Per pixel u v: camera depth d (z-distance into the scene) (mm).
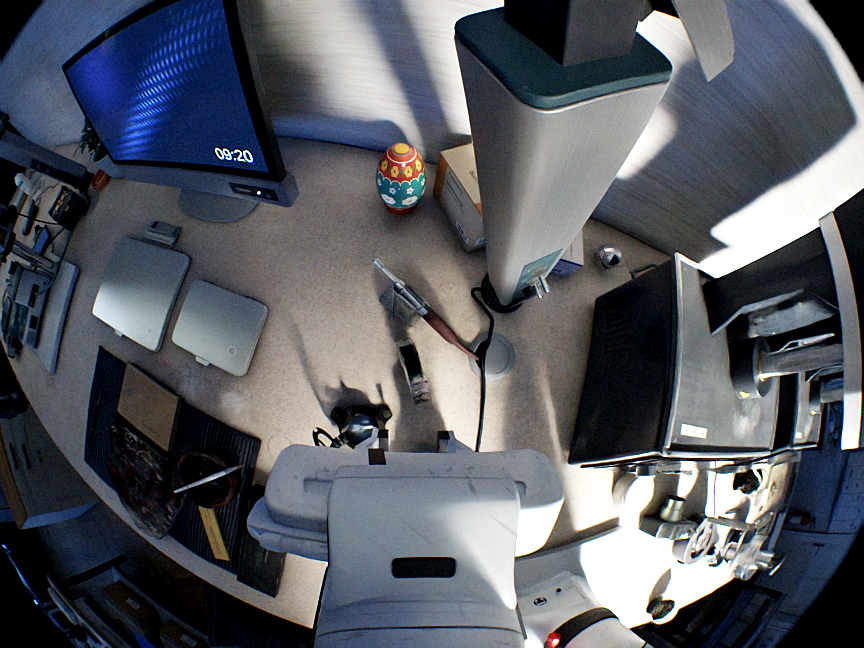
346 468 92
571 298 524
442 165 456
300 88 437
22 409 313
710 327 290
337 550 75
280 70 394
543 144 84
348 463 185
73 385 372
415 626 59
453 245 531
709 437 250
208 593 328
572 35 52
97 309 419
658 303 331
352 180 552
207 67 202
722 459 266
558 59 63
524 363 486
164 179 408
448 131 486
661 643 511
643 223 529
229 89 233
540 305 515
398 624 60
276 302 478
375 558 75
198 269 480
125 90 206
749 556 174
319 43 337
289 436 424
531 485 166
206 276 478
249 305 459
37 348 345
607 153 100
